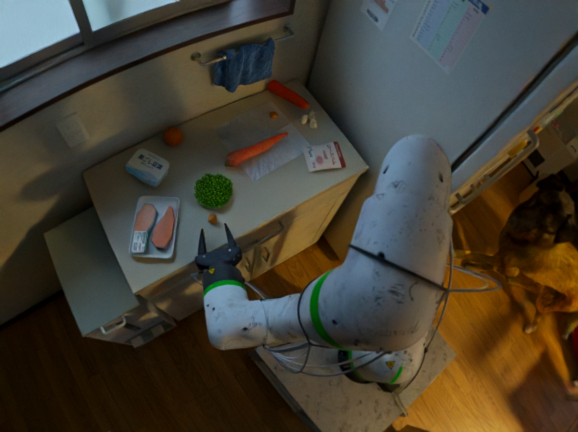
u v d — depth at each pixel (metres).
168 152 1.095
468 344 1.875
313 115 1.199
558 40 0.496
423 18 0.737
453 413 1.710
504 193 2.333
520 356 1.886
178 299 1.292
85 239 1.073
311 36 1.123
